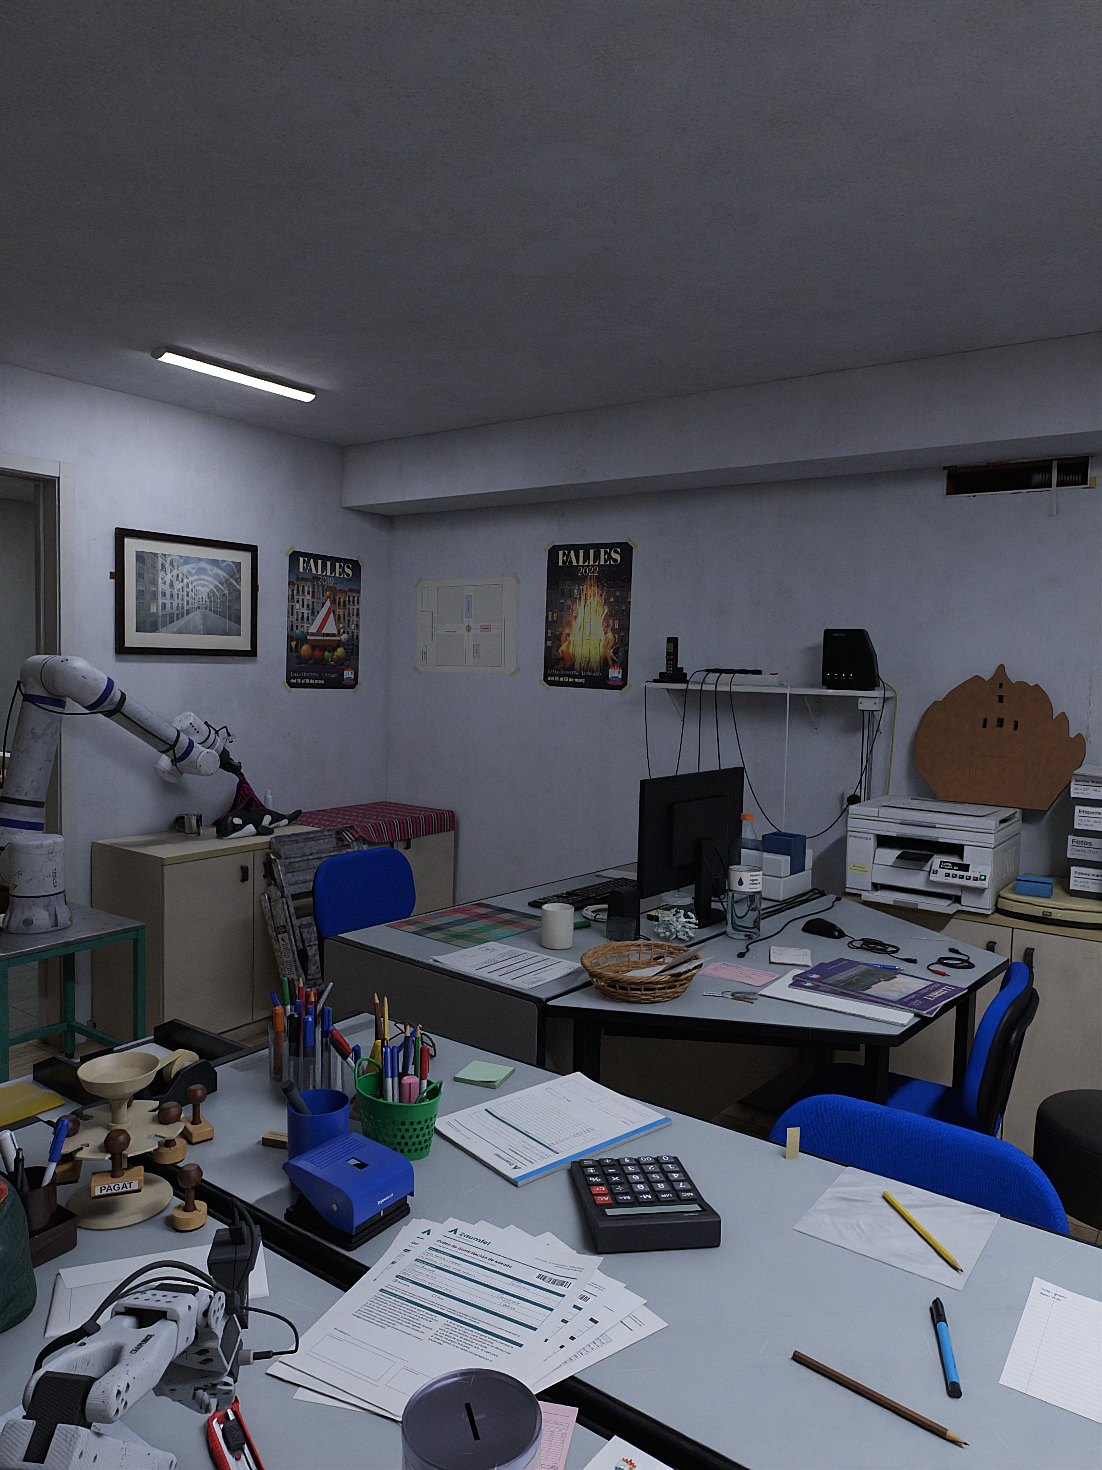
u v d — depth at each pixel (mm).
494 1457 686
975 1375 995
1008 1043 1982
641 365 3174
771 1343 1034
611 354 3068
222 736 4093
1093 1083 2736
